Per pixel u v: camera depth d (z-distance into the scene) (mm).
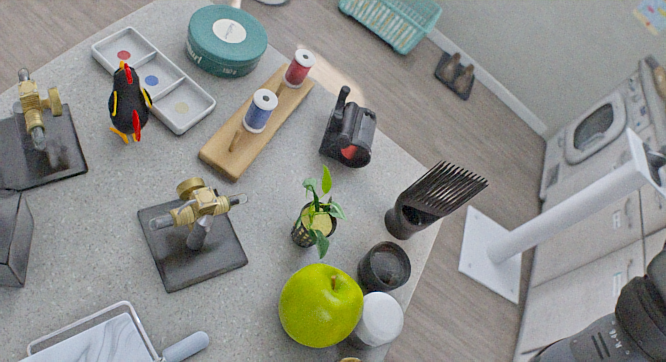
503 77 2765
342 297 436
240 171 543
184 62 605
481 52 2721
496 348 1793
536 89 2706
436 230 675
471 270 1930
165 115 527
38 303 372
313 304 422
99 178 466
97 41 550
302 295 429
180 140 541
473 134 2487
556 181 2529
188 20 648
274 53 700
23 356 342
